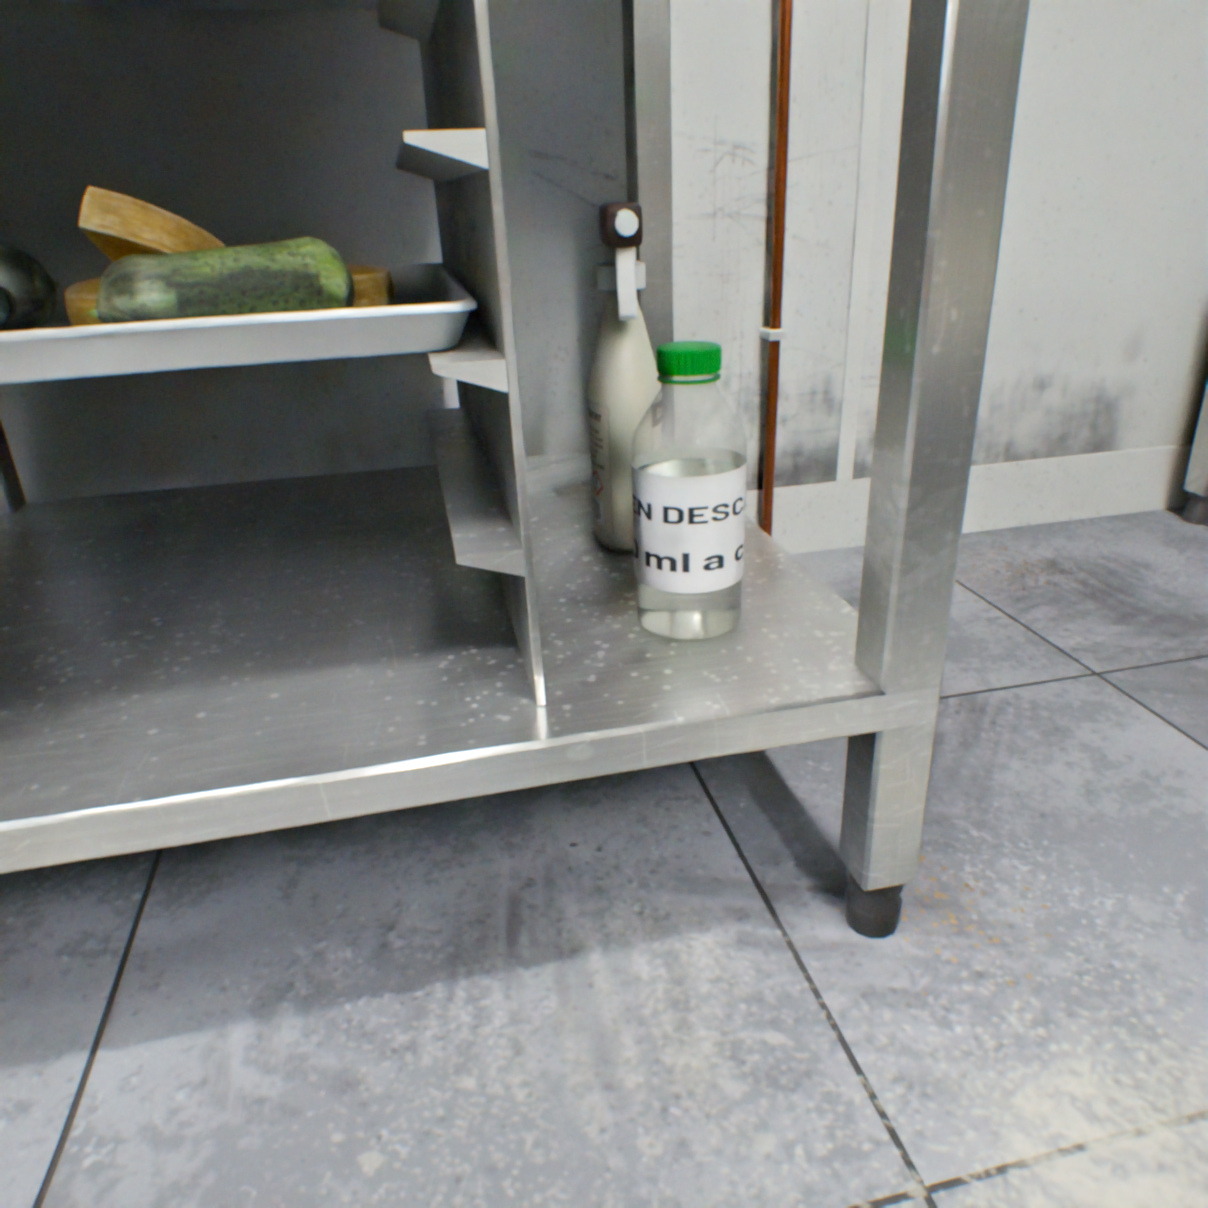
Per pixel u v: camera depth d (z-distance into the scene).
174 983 0.619
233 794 0.475
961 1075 0.535
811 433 1.233
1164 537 1.306
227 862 0.732
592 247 1.073
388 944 0.646
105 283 0.478
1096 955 0.613
